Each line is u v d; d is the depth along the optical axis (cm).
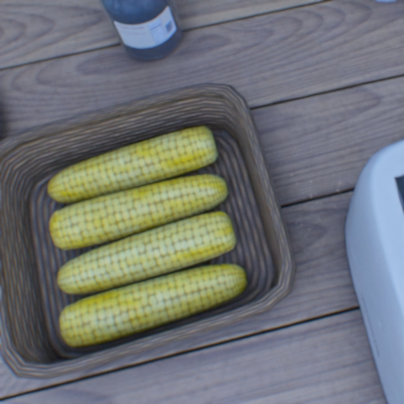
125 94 75.6
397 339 49.2
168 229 64.4
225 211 69.4
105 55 77.6
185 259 63.9
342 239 68.9
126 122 68.2
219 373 63.8
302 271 67.6
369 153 72.7
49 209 69.5
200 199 66.5
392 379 54.9
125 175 67.0
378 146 73.0
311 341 64.9
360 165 72.1
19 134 64.8
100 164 67.1
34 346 61.4
